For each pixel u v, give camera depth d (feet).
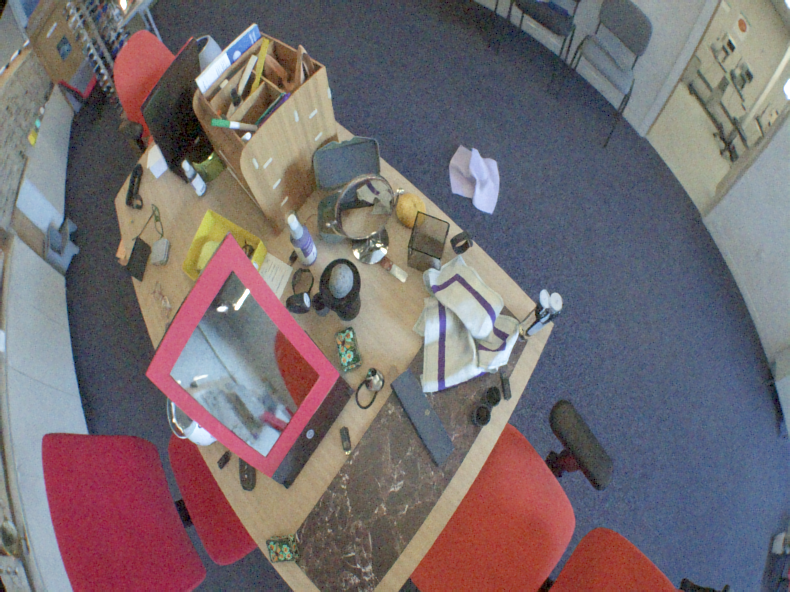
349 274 1.756
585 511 3.844
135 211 2.558
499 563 2.265
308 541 1.770
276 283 2.305
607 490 3.914
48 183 4.106
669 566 3.239
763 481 3.127
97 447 1.520
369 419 2.043
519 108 6.138
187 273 2.149
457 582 2.217
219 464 1.872
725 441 3.849
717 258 5.320
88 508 1.093
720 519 3.257
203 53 2.448
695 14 2.810
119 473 1.683
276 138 1.847
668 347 4.602
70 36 5.318
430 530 1.830
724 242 5.131
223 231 2.420
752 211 3.697
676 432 4.088
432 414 1.971
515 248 5.112
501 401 2.082
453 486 1.918
